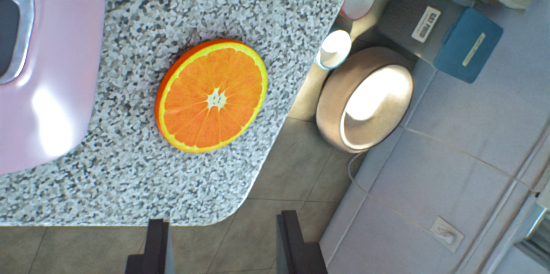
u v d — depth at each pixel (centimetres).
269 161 186.3
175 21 31.7
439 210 196.0
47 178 31.8
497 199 182.8
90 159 32.8
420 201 201.3
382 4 181.7
